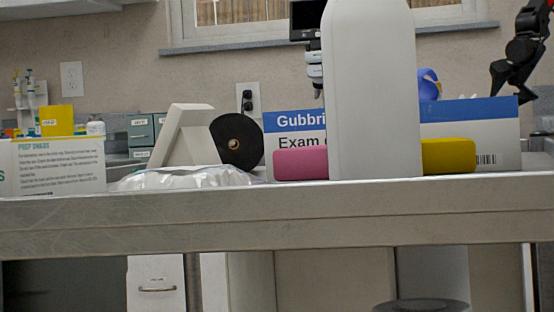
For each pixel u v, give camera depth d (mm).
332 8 673
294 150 794
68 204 602
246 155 1099
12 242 614
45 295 1523
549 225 538
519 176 539
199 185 716
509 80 2645
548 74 3132
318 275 3299
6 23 3565
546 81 3134
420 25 3264
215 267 2776
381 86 667
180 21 3459
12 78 3435
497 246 3159
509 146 880
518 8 3146
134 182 743
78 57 3505
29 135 3328
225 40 3423
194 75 3407
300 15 2935
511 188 540
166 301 2814
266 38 3388
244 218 576
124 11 3459
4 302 1550
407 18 688
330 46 670
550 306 1290
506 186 540
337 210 563
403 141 678
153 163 924
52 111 2899
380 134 667
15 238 613
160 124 3126
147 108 3452
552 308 1290
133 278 2835
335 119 670
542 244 1291
